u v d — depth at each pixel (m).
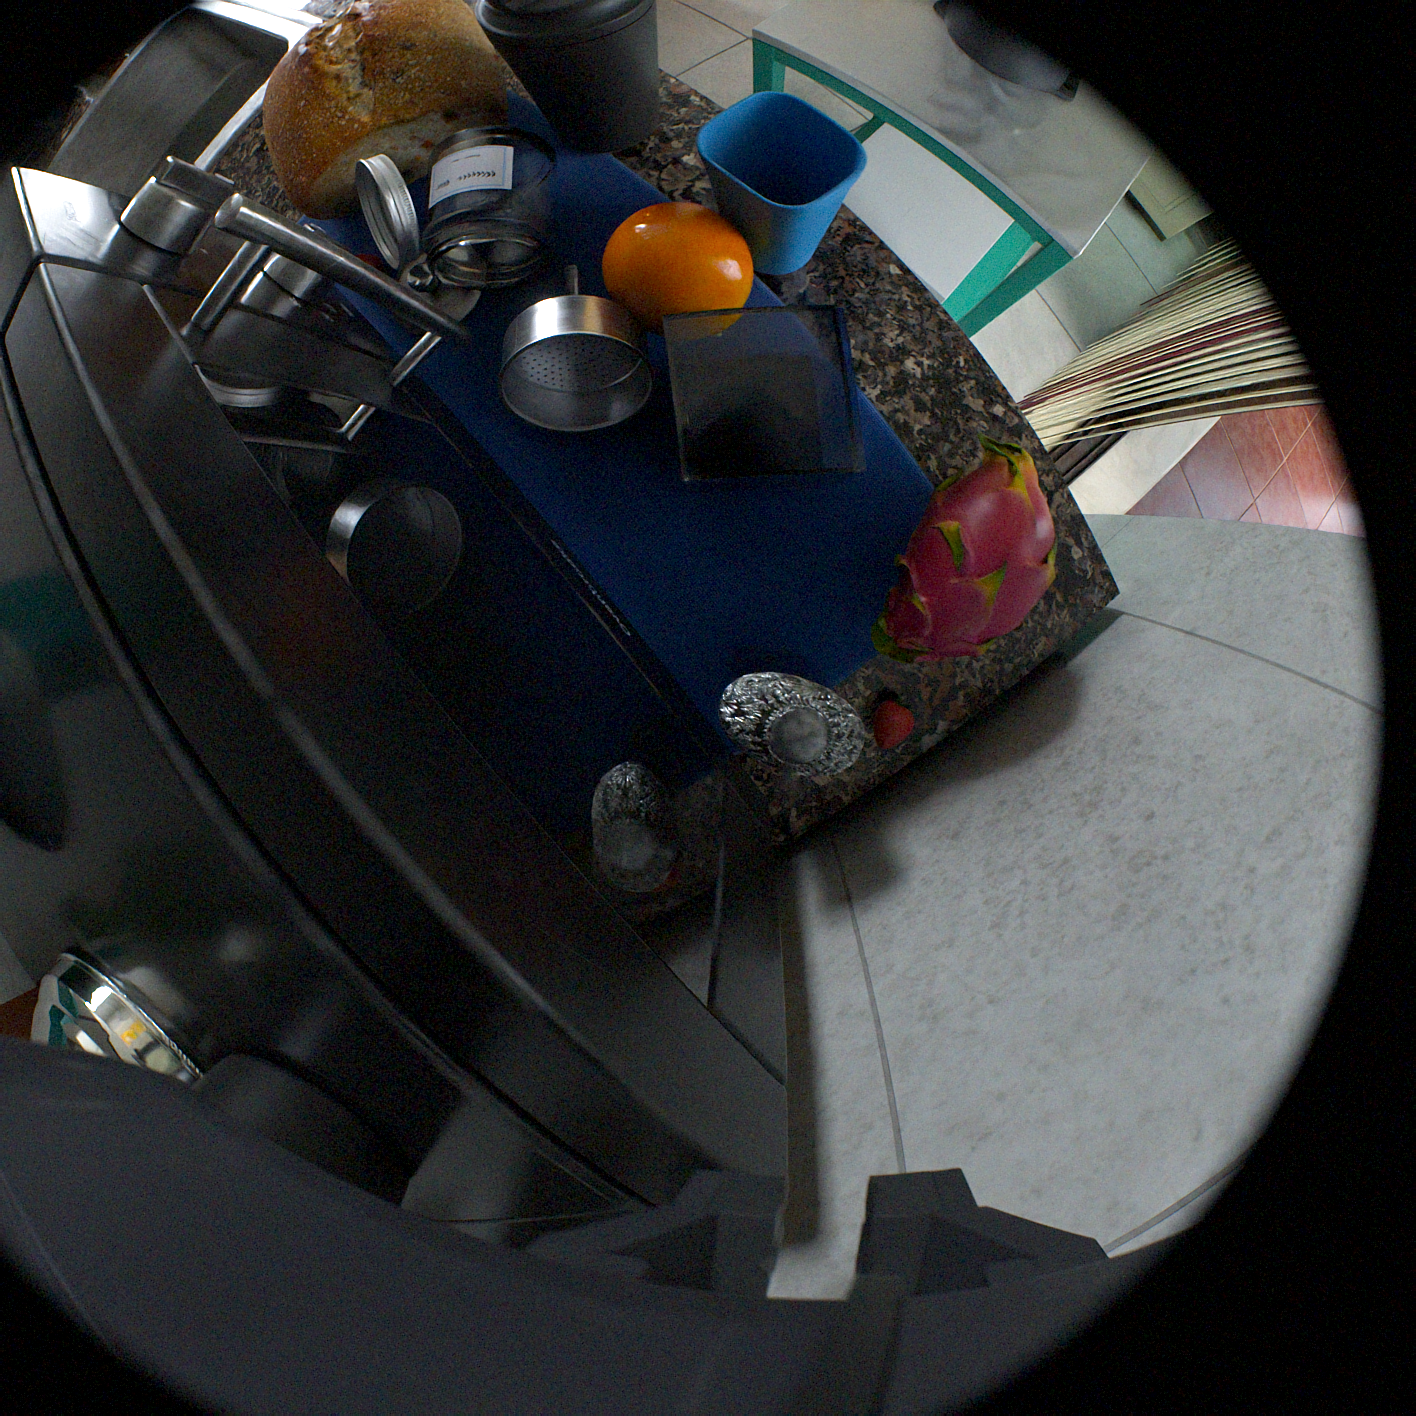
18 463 0.091
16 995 0.203
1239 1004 0.072
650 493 0.310
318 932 0.102
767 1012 0.160
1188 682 0.176
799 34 0.273
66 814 0.120
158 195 0.115
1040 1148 0.098
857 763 0.326
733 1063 0.128
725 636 0.323
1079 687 0.252
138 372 0.097
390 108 0.197
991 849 0.225
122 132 0.349
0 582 0.104
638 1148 0.101
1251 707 0.130
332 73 0.172
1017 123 0.247
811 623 0.309
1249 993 0.071
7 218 0.074
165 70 0.296
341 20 0.153
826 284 0.250
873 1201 0.052
